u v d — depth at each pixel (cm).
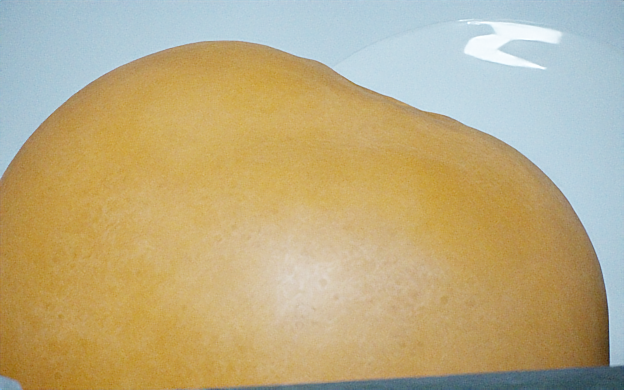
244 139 11.1
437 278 10.4
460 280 10.5
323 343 10.1
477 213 11.0
